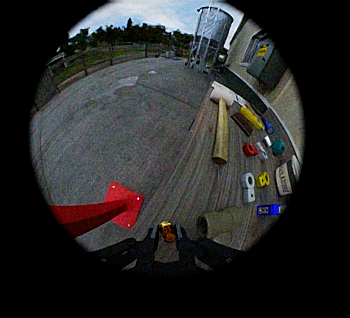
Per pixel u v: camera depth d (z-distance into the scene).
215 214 0.085
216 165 0.169
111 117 1.307
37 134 0.655
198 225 0.092
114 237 0.417
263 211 0.079
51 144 0.730
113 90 1.843
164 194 0.127
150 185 0.837
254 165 0.177
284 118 0.257
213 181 0.147
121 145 1.053
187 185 0.140
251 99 0.786
